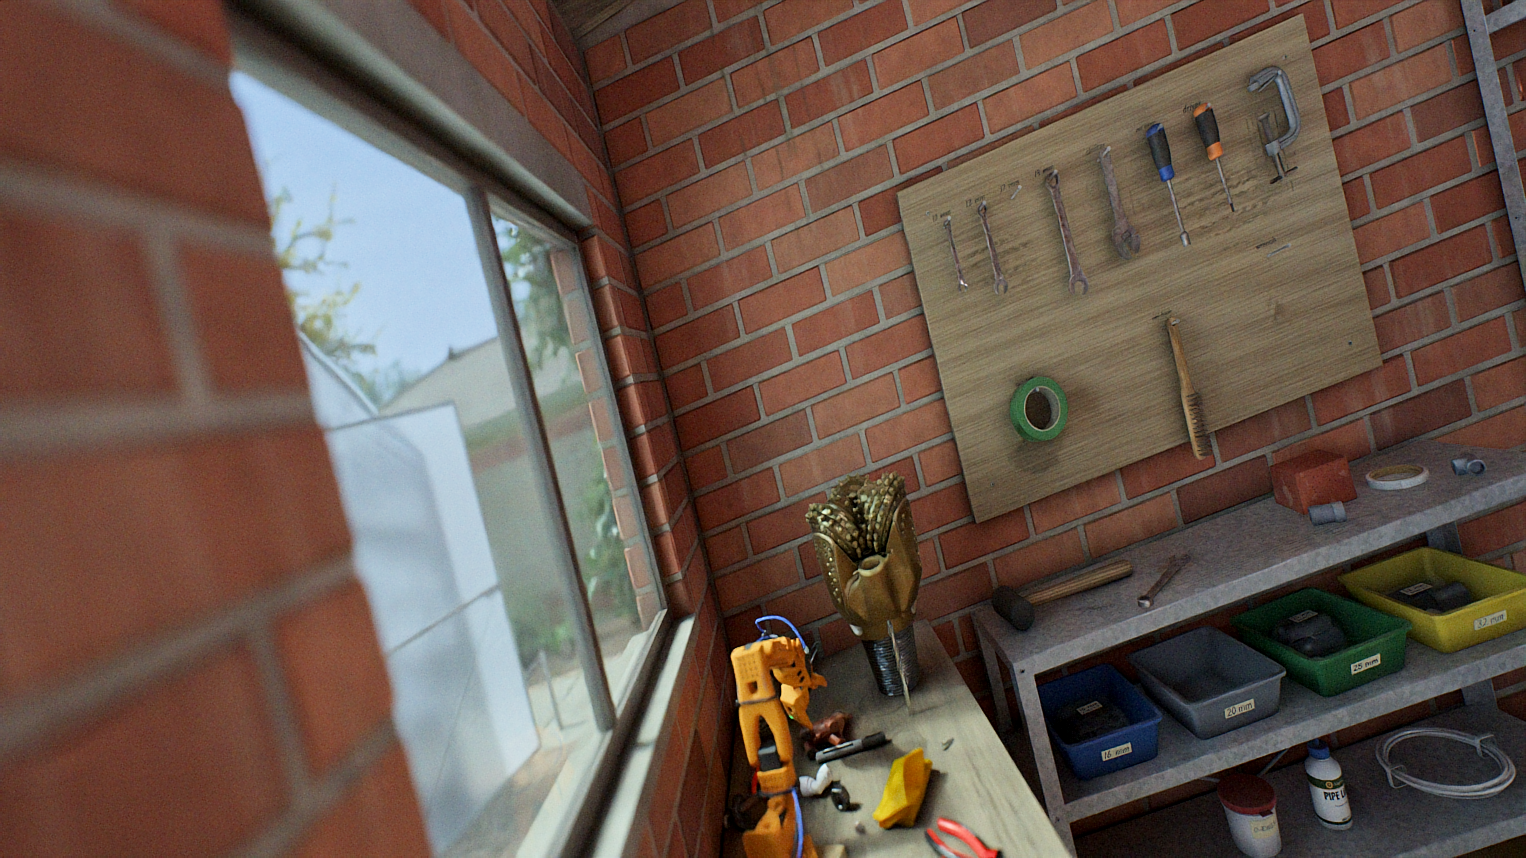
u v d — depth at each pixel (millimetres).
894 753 1116
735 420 1586
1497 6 1425
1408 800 1317
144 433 294
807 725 1169
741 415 1584
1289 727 1237
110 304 291
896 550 1233
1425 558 1425
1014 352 1500
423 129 729
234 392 347
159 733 265
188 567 296
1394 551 1481
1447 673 1211
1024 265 1492
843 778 1107
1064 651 1264
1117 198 1437
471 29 852
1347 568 1492
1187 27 1473
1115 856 1459
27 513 240
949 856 845
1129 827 1514
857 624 1261
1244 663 1362
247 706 307
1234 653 1389
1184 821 1473
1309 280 1445
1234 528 1414
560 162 1153
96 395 275
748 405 1582
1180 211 1461
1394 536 1209
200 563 302
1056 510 1535
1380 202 1455
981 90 1516
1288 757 1515
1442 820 1256
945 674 1284
